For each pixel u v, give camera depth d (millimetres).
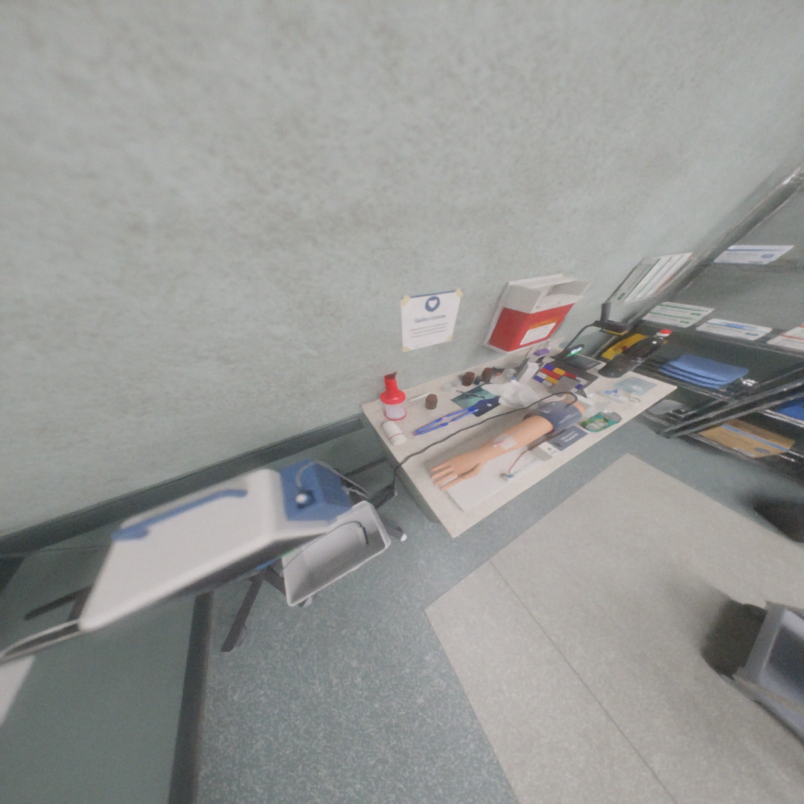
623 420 779
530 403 861
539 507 1241
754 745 657
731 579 964
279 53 215
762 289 1206
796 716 621
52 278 258
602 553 1056
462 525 516
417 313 573
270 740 689
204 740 693
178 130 222
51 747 484
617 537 1109
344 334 519
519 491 579
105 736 551
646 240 821
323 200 315
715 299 1353
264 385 528
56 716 509
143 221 256
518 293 637
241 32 199
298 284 387
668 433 1651
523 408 835
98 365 345
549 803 600
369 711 725
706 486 1309
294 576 547
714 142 583
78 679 561
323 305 438
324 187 305
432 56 259
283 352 481
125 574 227
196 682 765
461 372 953
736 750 652
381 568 1037
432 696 745
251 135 244
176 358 390
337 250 373
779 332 1178
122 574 227
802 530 1043
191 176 247
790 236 1073
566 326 1130
